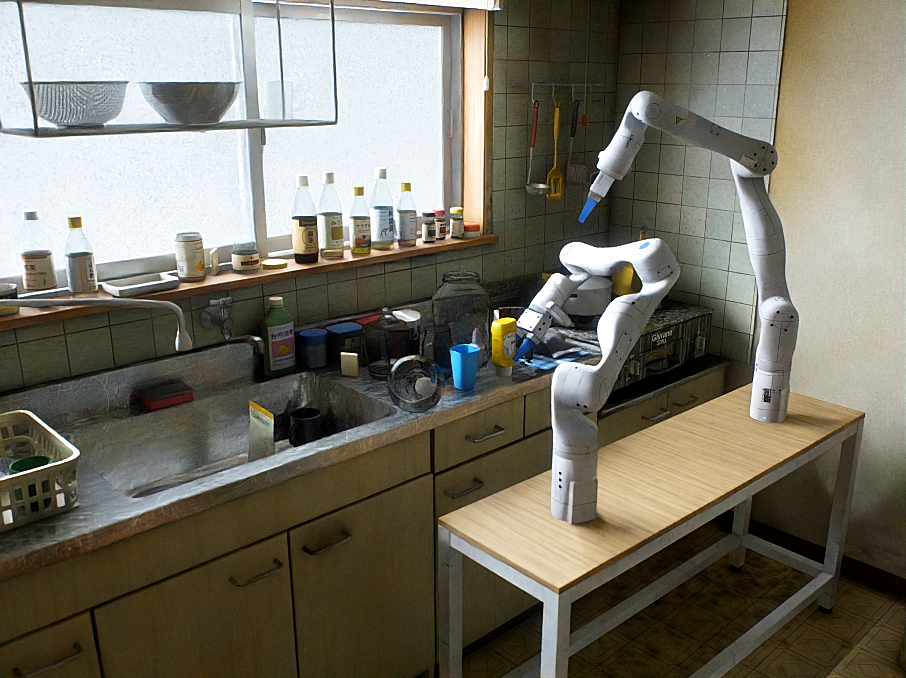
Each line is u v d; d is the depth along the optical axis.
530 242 2.834
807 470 2.728
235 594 1.653
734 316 2.804
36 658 1.397
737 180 2.145
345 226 2.466
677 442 2.120
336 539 1.806
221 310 1.993
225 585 1.632
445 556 1.759
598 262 2.074
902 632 2.401
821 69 2.436
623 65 2.922
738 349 2.818
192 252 2.016
